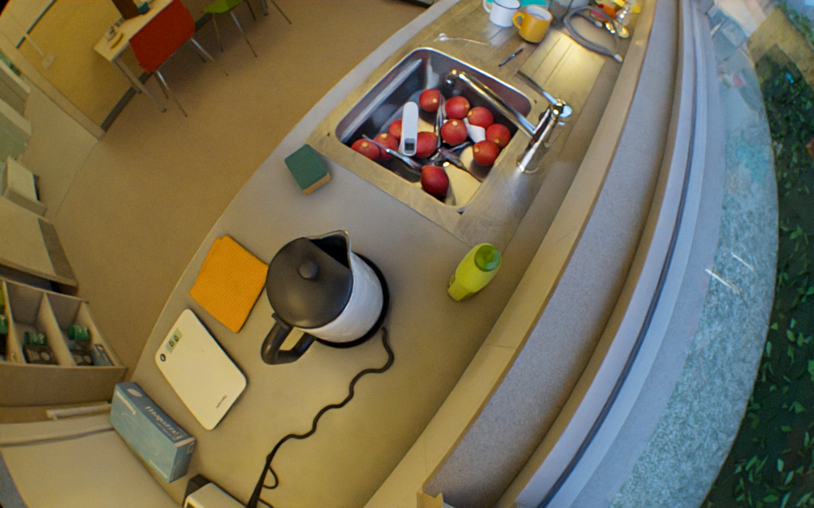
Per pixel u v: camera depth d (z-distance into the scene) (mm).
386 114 852
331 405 545
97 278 1473
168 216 1584
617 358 301
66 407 831
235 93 1797
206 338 554
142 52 1118
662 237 335
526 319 421
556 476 271
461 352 581
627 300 323
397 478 459
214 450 514
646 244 344
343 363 571
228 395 529
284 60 1865
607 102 734
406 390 563
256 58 1880
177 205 1601
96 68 1297
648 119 416
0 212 772
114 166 1677
